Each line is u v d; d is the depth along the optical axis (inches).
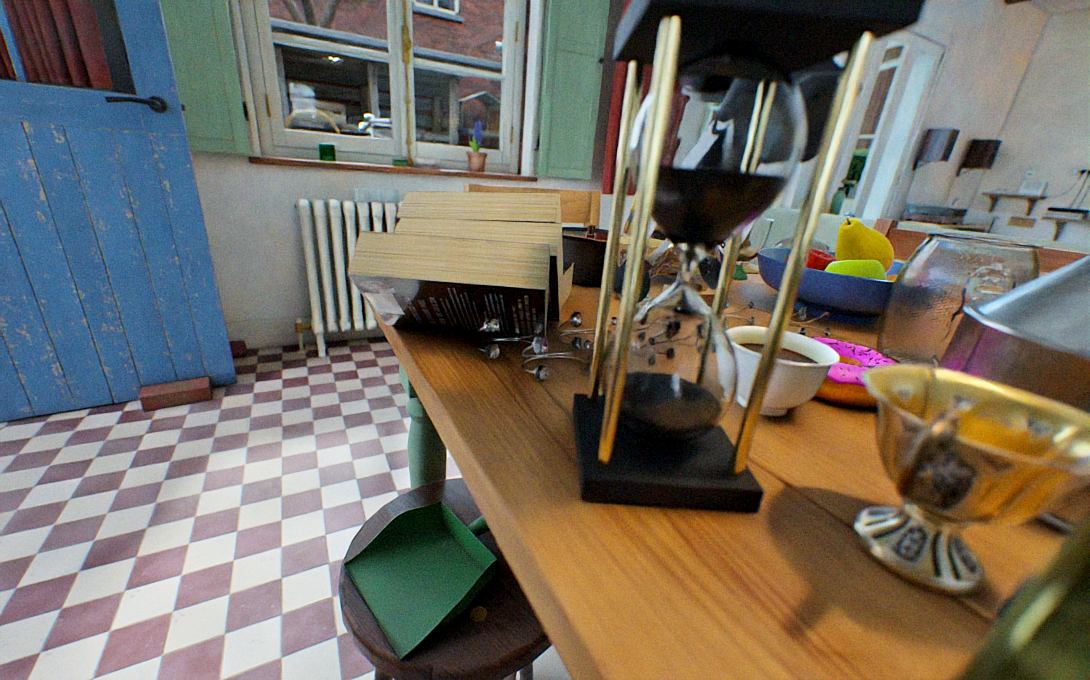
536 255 15.37
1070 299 10.57
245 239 79.04
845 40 7.30
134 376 64.31
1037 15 172.52
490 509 10.08
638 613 7.35
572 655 7.24
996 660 3.72
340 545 44.39
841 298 22.47
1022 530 9.96
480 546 21.78
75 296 57.88
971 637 7.41
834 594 8.00
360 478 53.76
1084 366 9.59
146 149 56.76
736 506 9.70
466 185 38.64
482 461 10.78
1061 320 10.39
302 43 77.39
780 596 7.87
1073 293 10.62
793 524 9.58
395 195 82.00
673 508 9.76
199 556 41.98
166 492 49.23
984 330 11.68
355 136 85.96
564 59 91.03
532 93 93.54
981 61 166.12
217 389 70.52
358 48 81.33
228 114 69.83
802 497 10.45
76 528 43.86
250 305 83.16
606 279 11.19
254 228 79.07
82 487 48.97
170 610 36.98
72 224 55.43
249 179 76.17
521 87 97.07
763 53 8.39
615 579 7.94
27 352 57.23
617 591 7.71
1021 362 10.63
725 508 9.73
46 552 41.13
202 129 68.89
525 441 11.71
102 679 31.94
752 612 7.53
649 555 8.50
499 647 18.60
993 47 166.45
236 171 74.95
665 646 6.87
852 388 14.46
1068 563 3.62
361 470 55.15
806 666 6.75
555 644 7.78
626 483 9.51
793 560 8.65
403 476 54.70
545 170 97.91
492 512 9.98
